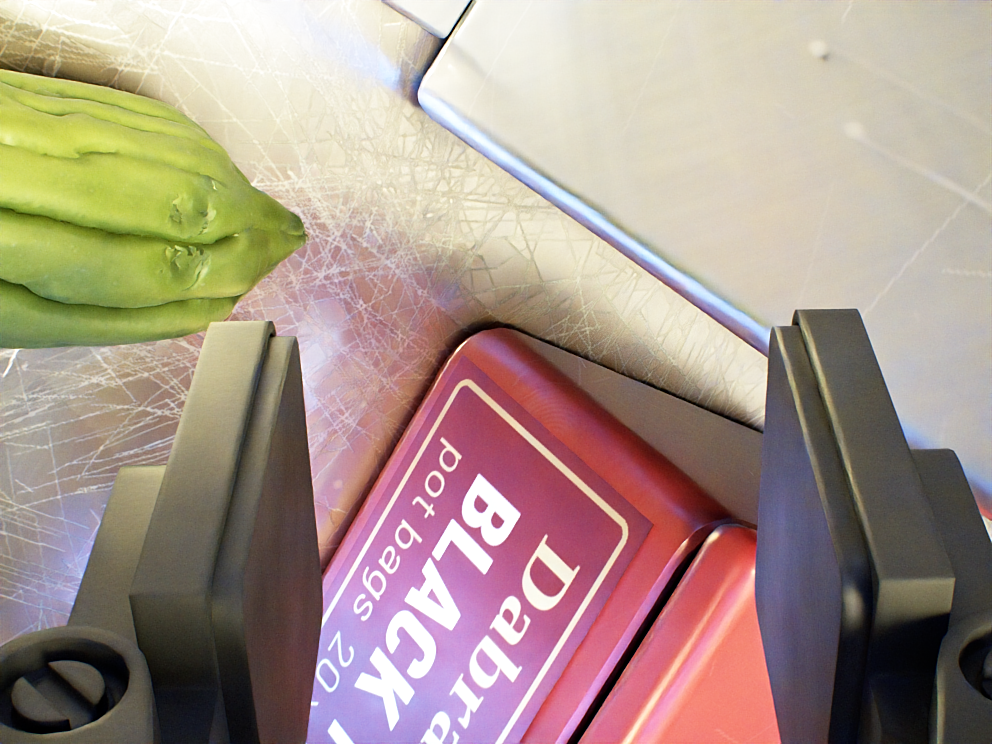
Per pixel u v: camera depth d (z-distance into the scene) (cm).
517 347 26.0
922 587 11.1
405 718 24.8
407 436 26.6
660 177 20.1
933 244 17.1
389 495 26.5
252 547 11.9
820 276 18.0
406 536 25.9
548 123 21.8
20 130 18.3
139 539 13.0
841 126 18.5
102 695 10.7
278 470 13.2
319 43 23.2
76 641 11.1
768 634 14.9
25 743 10.2
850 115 18.4
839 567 11.4
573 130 21.4
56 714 10.5
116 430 24.3
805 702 12.9
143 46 21.8
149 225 19.4
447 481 25.6
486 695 23.8
